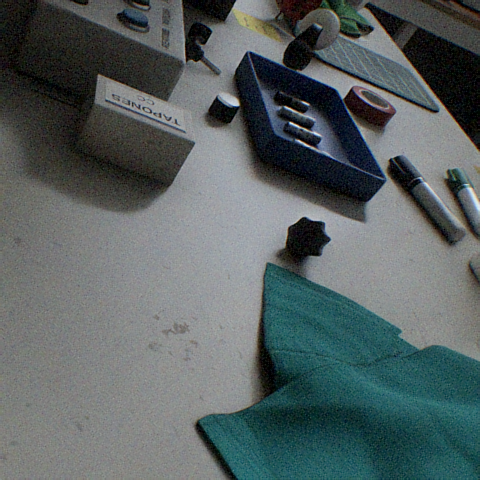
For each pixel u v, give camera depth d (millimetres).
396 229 567
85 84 510
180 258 408
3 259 345
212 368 344
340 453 305
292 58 763
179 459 291
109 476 271
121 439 287
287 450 310
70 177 429
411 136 788
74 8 486
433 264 543
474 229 627
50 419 281
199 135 556
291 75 708
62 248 371
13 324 313
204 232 442
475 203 648
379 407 329
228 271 418
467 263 571
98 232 396
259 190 522
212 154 538
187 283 392
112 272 372
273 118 642
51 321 324
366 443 310
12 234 363
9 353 299
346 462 301
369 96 792
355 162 624
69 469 266
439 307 491
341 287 457
